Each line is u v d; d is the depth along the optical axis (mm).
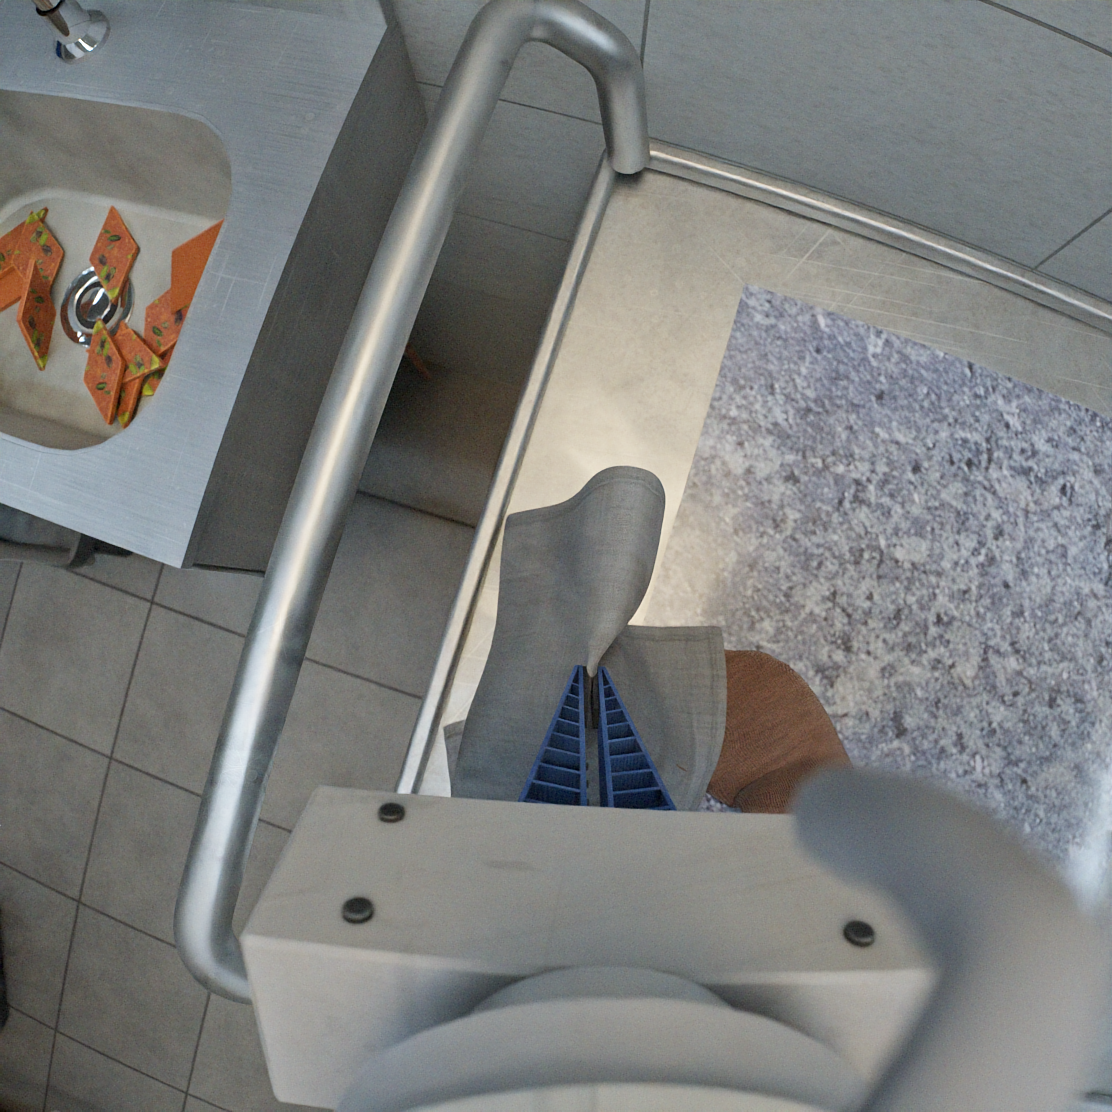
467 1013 133
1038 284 414
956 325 430
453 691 430
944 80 356
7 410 538
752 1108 82
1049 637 419
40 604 1321
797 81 400
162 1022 1279
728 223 437
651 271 437
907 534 424
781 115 435
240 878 299
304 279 454
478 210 694
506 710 336
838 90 395
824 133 437
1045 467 423
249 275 425
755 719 410
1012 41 313
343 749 1291
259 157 428
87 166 523
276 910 137
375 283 297
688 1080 87
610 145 401
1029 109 351
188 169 497
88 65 437
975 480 424
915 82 366
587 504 327
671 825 171
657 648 414
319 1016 135
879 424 428
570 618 318
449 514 1303
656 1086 83
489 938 135
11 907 1298
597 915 143
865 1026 133
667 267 437
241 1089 1269
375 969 130
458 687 430
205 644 1307
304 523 293
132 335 539
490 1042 96
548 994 123
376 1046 137
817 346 431
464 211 704
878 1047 135
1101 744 415
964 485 424
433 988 131
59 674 1314
